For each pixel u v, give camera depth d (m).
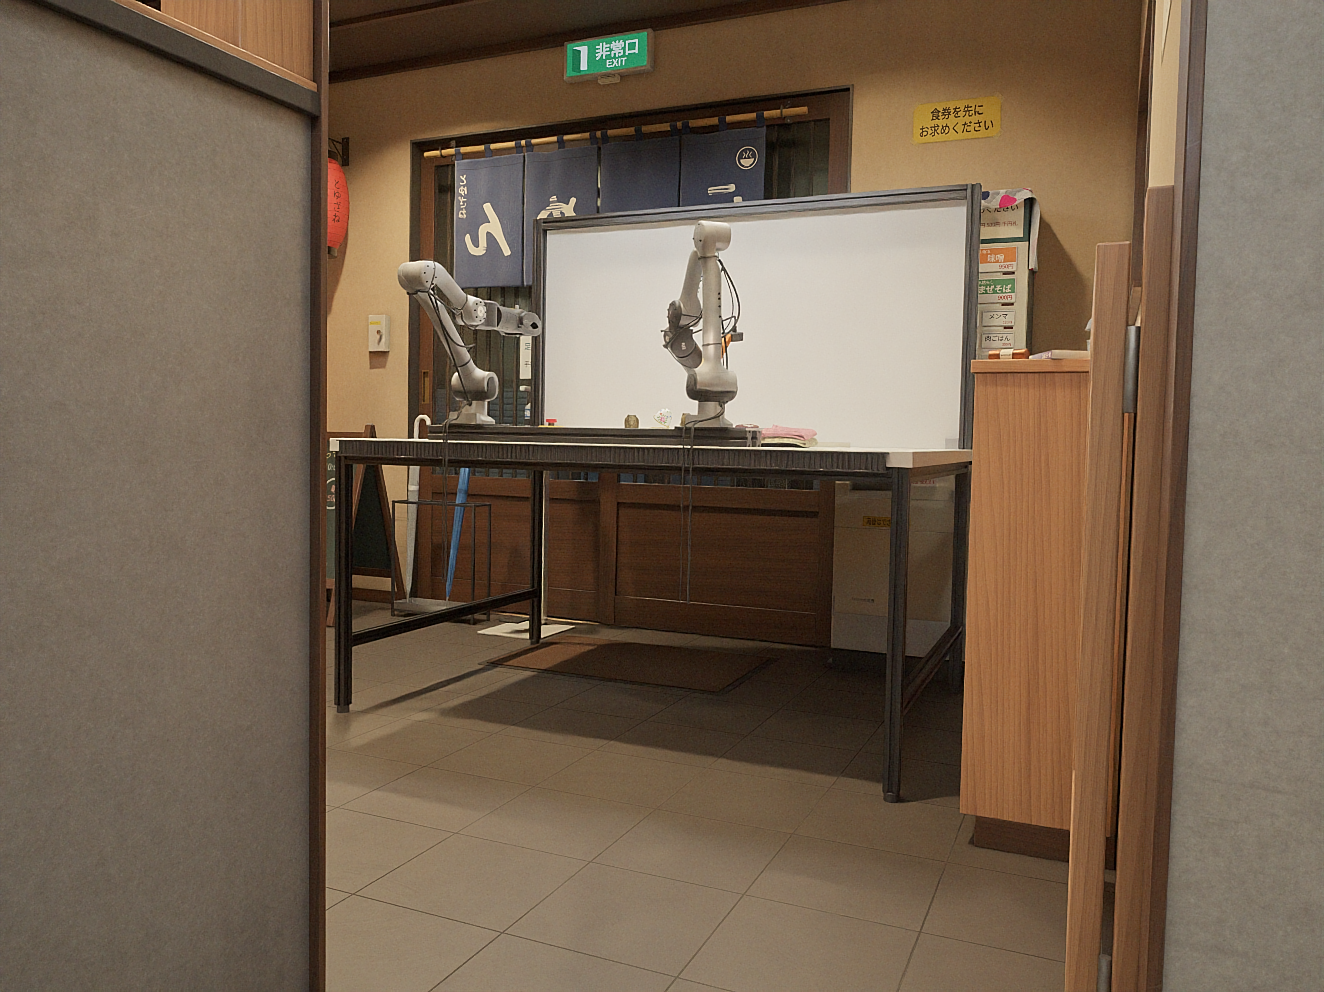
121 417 1.043
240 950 1.218
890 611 2.189
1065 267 3.428
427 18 4.034
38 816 0.977
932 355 3.203
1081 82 3.386
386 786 2.246
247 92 1.178
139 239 1.055
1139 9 3.306
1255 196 0.754
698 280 2.485
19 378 0.944
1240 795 0.773
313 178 1.274
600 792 2.235
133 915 1.079
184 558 1.122
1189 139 0.765
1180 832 0.791
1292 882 0.760
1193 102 0.763
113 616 1.044
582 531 4.306
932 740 2.674
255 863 1.235
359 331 4.673
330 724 2.713
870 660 3.442
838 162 3.744
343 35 4.222
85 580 1.013
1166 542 0.785
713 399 2.367
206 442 1.144
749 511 3.950
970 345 3.116
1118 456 0.947
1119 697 1.873
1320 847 0.752
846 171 3.733
